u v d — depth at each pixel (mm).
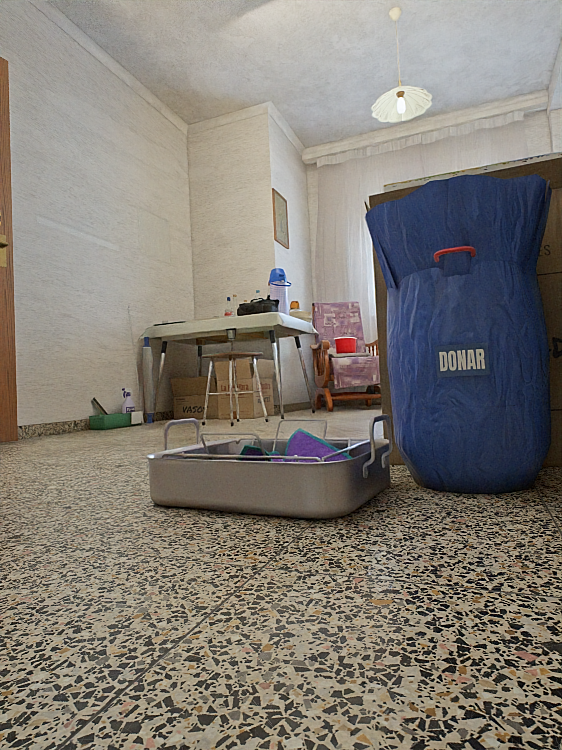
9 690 341
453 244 841
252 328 3508
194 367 4490
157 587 511
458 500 818
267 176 4296
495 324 831
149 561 593
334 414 3587
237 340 4160
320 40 3535
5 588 530
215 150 4505
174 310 4246
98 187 3457
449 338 845
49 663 374
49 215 3032
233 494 795
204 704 315
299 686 329
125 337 3623
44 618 452
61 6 3113
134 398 3673
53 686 343
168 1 3116
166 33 3391
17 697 333
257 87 4045
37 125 2990
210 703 316
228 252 4427
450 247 843
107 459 1610
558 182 1077
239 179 4402
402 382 920
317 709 304
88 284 3305
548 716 288
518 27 3505
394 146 4809
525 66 3949
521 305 844
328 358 4081
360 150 4932
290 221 4688
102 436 2608
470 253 841
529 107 4370
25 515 869
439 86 4158
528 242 853
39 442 2426
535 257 873
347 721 292
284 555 590
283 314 3437
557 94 4056
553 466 1073
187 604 466
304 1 3172
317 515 729
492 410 824
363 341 4564
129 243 3736
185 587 508
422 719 291
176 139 4455
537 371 843
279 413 4165
